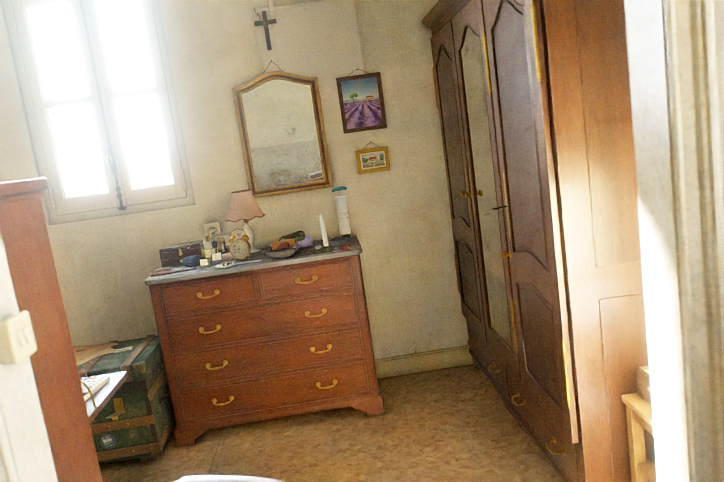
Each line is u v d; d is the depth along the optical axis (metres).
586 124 1.868
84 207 3.469
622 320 1.968
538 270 2.133
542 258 2.078
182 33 3.347
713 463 1.201
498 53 2.225
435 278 3.643
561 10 1.818
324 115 3.463
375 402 3.202
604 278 1.947
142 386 2.982
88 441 1.606
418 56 3.452
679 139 1.103
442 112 3.331
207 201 3.486
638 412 1.858
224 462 2.942
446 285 3.654
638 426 1.939
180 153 3.467
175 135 3.453
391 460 2.751
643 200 1.239
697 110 1.094
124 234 3.481
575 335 1.968
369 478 2.631
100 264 3.496
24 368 1.195
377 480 2.607
